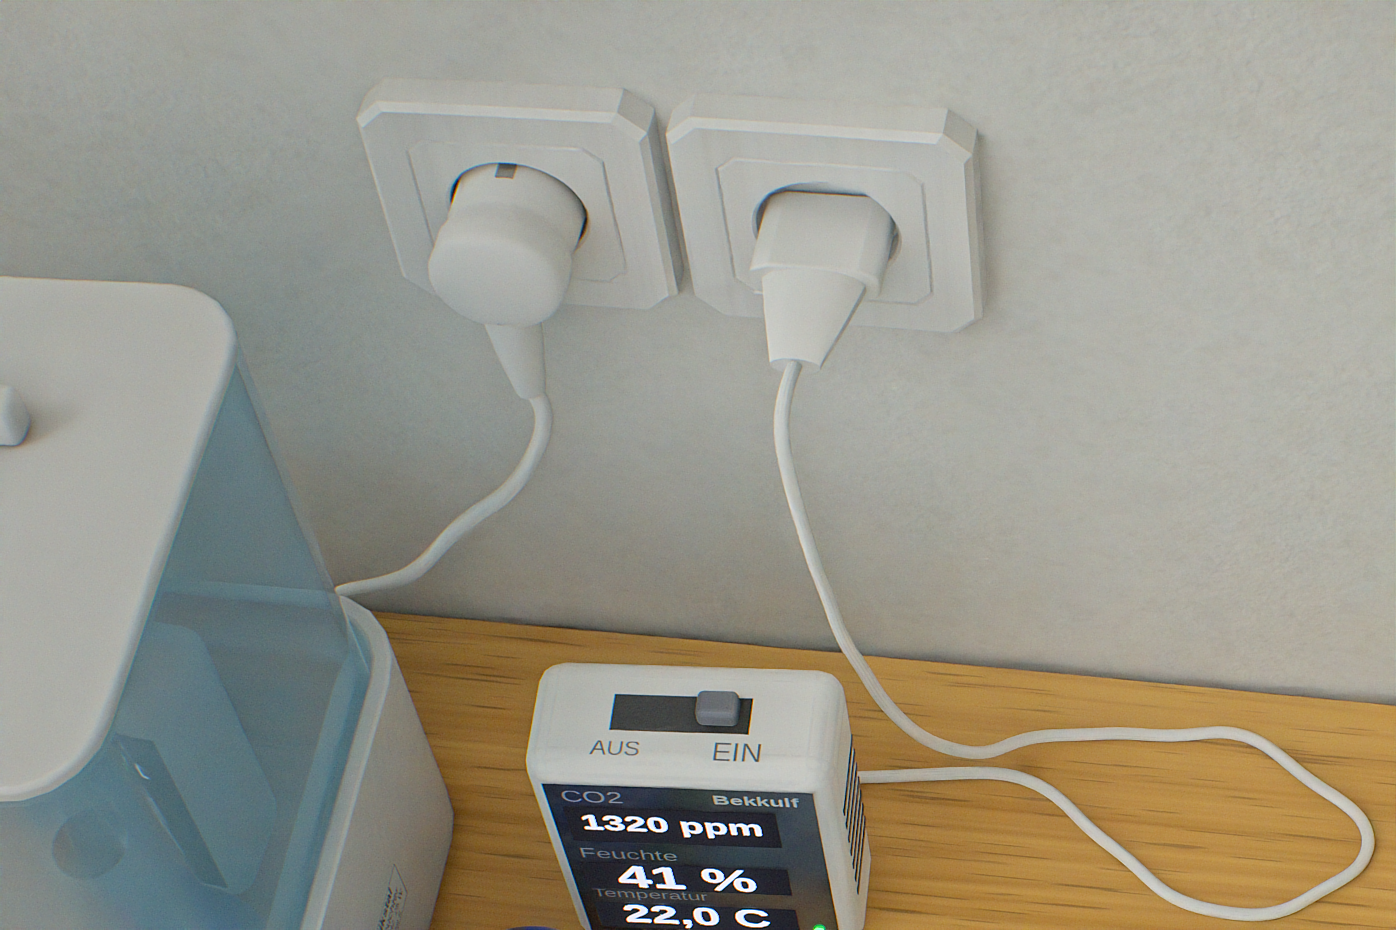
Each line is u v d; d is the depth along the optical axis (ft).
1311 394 2.730
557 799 2.730
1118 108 2.422
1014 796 3.093
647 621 3.195
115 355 2.319
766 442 2.886
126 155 2.584
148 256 2.713
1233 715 3.145
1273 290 2.606
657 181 2.520
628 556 3.088
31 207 2.660
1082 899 3.031
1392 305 2.606
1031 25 2.347
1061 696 3.156
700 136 2.450
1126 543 2.972
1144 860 3.055
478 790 3.091
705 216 2.541
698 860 2.822
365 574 3.171
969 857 3.055
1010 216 2.556
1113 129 2.445
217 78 2.483
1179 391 2.748
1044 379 2.754
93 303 2.348
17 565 2.212
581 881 2.869
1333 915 3.024
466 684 3.159
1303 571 2.981
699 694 2.700
